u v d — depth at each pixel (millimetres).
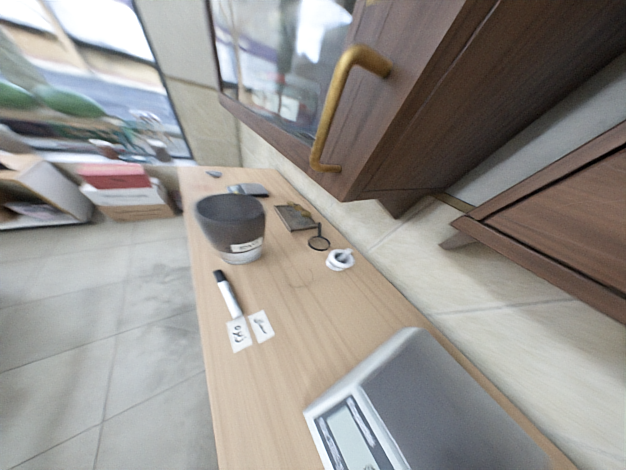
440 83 94
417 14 78
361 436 193
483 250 264
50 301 838
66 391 640
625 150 74
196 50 915
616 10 100
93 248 1100
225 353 251
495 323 278
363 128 120
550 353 235
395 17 86
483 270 271
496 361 293
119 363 728
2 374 637
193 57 932
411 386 228
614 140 77
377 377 227
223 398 215
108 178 1054
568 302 209
